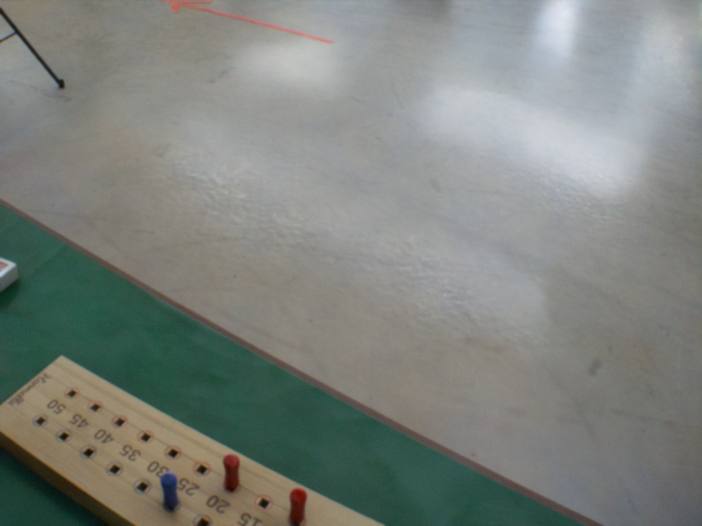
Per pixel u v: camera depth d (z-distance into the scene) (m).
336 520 0.411
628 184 2.479
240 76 3.380
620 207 2.323
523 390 1.557
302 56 3.674
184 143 2.699
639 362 1.626
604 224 2.219
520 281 1.936
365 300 1.858
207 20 4.292
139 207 2.266
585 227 2.200
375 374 1.611
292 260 2.017
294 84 3.293
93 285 0.652
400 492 0.453
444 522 0.431
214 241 2.098
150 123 2.866
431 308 1.829
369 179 2.463
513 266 2.002
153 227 2.161
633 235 2.159
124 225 2.168
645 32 4.565
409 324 1.771
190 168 2.514
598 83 3.492
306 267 1.988
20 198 2.306
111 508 0.414
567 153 2.702
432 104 3.114
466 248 2.084
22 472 0.458
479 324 1.770
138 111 2.979
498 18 4.584
